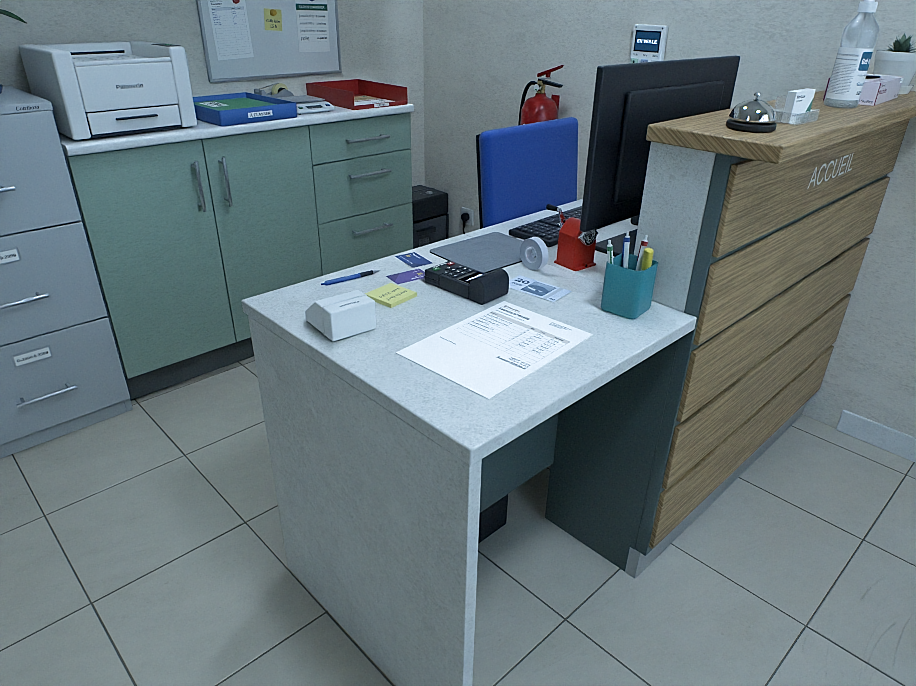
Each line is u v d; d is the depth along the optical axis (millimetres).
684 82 1410
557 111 2532
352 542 1269
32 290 1863
